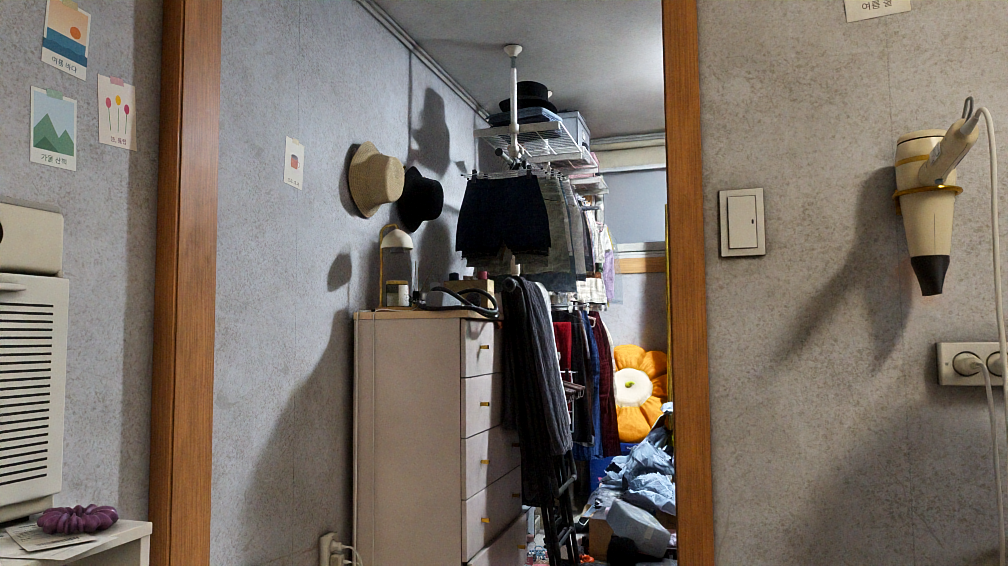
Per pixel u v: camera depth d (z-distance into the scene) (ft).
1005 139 3.677
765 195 4.021
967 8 3.774
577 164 13.102
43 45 4.449
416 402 7.669
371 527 7.727
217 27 5.756
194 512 5.331
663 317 14.244
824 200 3.924
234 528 6.054
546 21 9.318
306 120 7.341
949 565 3.618
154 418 5.183
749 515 3.926
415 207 9.447
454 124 11.621
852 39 3.938
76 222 4.643
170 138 5.323
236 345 6.155
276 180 6.800
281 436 6.747
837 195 3.905
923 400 3.706
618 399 13.057
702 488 3.979
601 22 9.363
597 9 8.990
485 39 9.864
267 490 6.512
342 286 7.946
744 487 3.945
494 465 8.381
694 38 4.172
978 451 3.615
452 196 11.424
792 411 3.897
